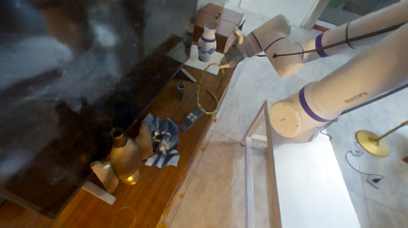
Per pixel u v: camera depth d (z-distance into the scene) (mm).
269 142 982
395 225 1303
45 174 448
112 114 613
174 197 965
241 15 1605
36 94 351
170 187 721
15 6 273
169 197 698
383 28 579
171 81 1084
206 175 1317
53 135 425
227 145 1495
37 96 355
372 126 1893
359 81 534
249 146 1353
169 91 1032
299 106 709
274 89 2017
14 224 581
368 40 625
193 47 1332
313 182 845
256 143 1549
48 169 451
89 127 531
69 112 442
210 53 1181
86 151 561
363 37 611
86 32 399
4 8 263
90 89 476
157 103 967
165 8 656
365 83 526
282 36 771
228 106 1758
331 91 606
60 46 358
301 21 3035
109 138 654
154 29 645
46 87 364
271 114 828
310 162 909
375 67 496
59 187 512
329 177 873
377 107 2100
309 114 687
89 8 383
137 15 532
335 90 595
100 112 551
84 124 506
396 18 549
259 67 2227
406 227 1306
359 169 1546
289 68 740
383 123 1947
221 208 1197
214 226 1128
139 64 646
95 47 437
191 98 1025
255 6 3140
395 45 457
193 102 1009
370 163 1601
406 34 441
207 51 1160
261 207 1238
